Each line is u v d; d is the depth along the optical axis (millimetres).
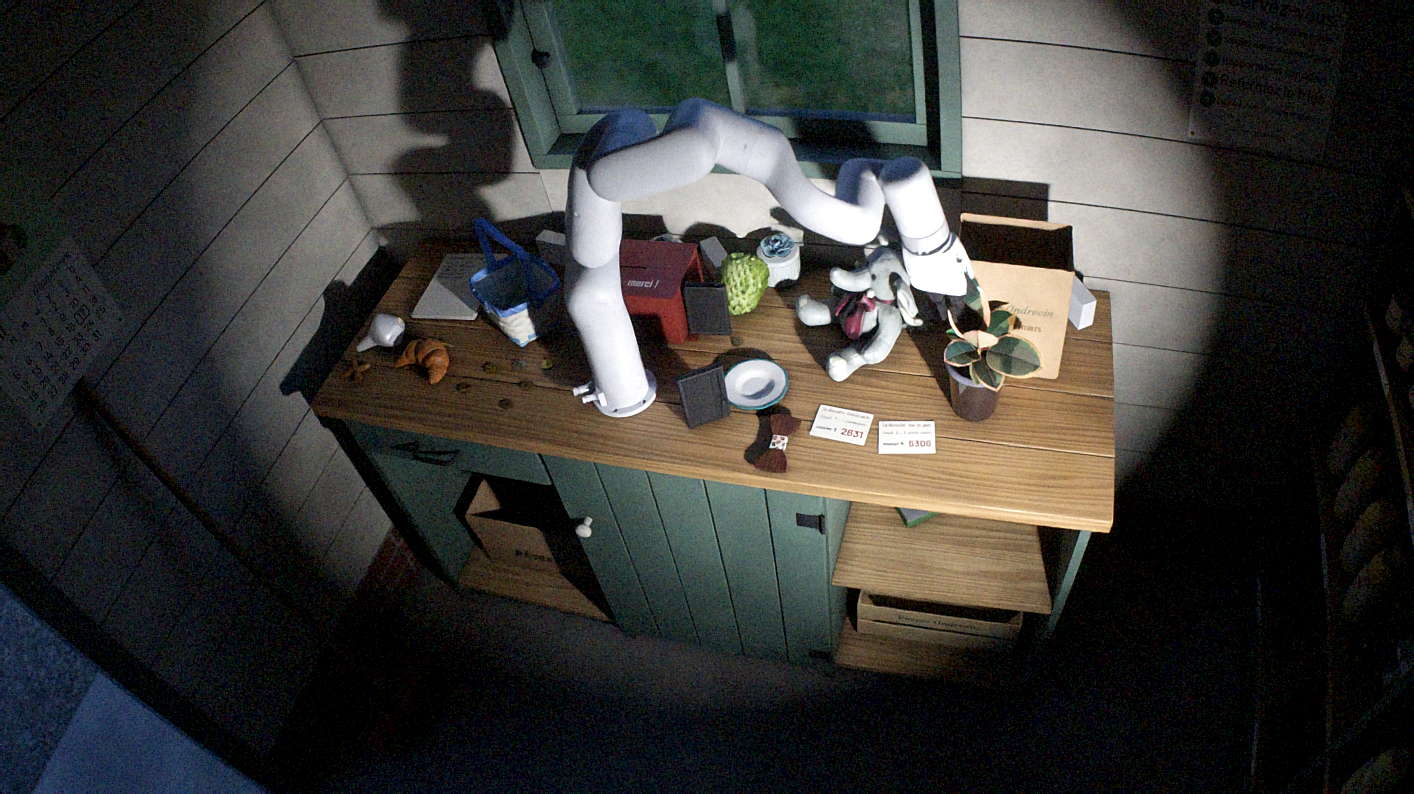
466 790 2181
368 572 2489
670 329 1803
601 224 1441
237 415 1978
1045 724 1912
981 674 1968
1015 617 1884
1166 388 1751
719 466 1600
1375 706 973
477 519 2392
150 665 1759
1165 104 1303
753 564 1839
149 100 1629
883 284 1579
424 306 2085
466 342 1984
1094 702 1905
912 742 1992
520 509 2659
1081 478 1383
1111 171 1453
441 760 2257
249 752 2050
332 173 2180
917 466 1493
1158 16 1194
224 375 1929
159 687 1774
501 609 2553
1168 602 2011
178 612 1838
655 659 2335
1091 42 1291
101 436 1619
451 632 2535
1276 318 1485
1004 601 1679
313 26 1890
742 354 1769
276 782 2146
